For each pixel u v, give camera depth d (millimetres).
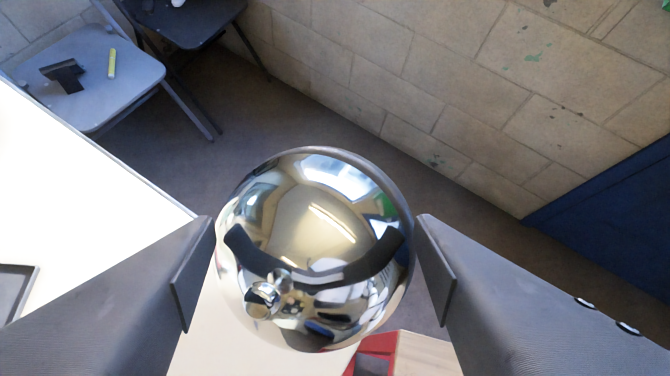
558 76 940
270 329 115
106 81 1097
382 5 1083
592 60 863
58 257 412
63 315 71
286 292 106
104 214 439
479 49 1013
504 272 88
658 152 928
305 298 105
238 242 113
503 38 947
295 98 1698
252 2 1415
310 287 105
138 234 432
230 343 387
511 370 64
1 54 1142
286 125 1625
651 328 1346
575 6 798
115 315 72
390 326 1273
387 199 122
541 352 65
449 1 954
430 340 530
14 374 58
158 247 96
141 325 72
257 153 1547
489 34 963
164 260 90
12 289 390
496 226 1484
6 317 378
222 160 1517
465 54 1049
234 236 115
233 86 1700
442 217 1482
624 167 1018
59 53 1131
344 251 106
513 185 1361
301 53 1484
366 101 1482
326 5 1209
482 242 1446
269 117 1637
